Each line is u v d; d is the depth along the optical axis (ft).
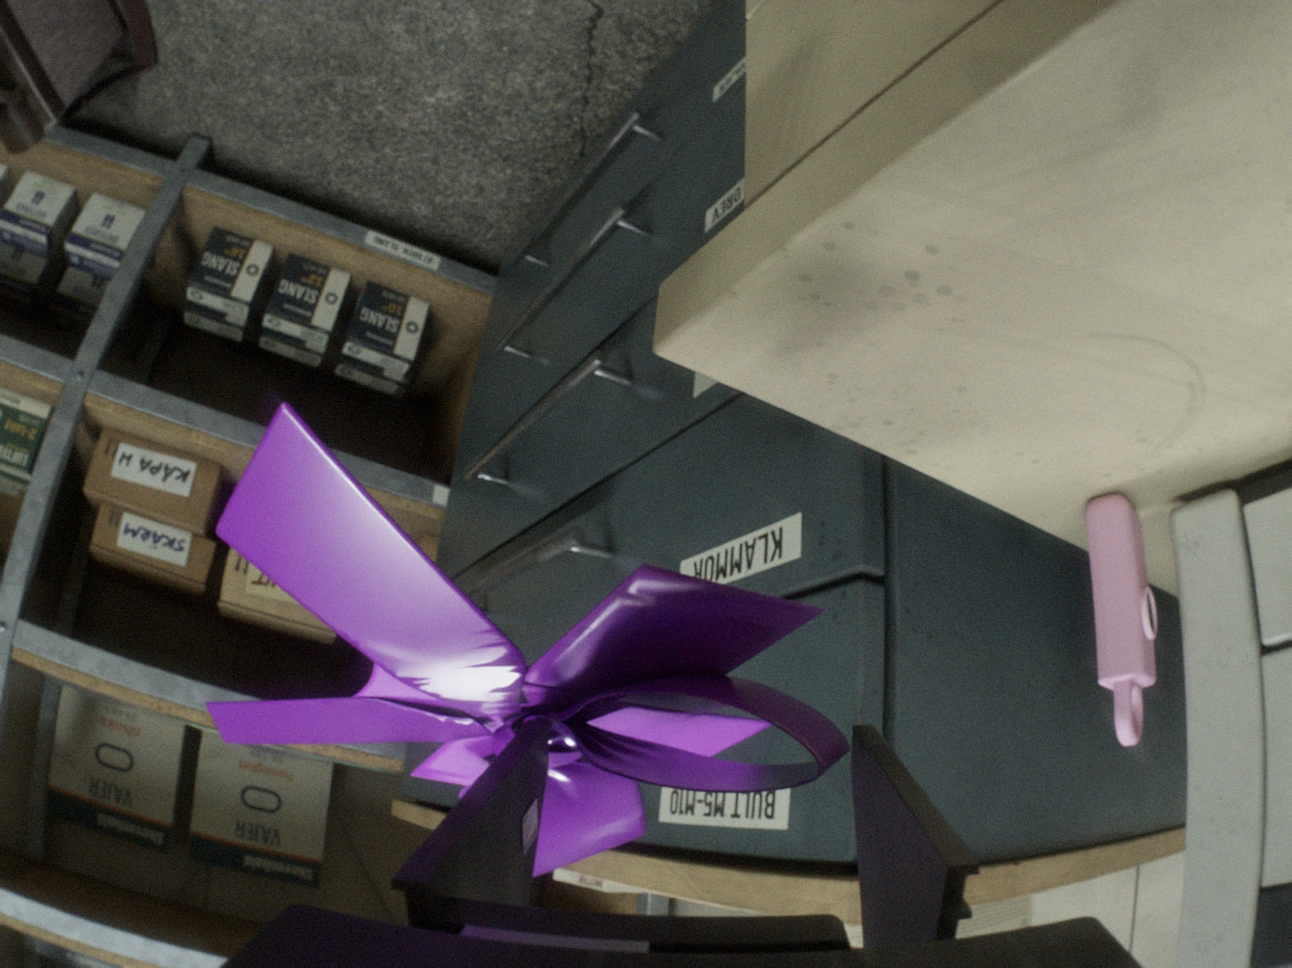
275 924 0.229
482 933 0.265
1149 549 1.074
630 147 2.748
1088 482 0.885
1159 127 0.402
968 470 0.889
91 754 3.184
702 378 1.748
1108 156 0.438
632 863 1.376
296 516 0.362
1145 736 1.531
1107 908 1.814
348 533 0.375
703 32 2.497
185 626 4.023
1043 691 1.319
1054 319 0.613
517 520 2.541
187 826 3.615
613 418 2.111
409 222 4.111
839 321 0.659
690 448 1.707
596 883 2.526
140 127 3.295
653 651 0.495
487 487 2.951
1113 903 1.804
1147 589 0.838
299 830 3.711
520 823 0.440
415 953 0.227
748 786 0.451
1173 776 1.584
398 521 3.689
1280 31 0.295
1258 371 0.618
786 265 0.600
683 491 1.678
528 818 0.457
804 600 1.242
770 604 0.450
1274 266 0.484
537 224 3.596
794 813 1.098
